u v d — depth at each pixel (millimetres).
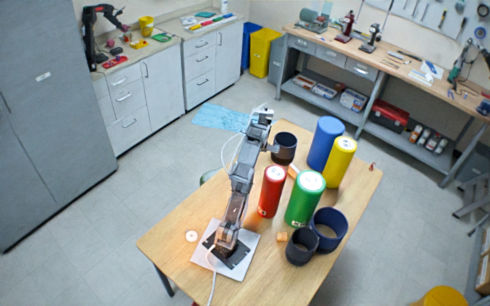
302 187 1132
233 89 3469
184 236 1246
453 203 2411
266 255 1209
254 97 3376
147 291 1738
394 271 1926
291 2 3232
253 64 3642
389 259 1998
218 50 2866
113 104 2143
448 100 2067
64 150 1818
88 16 1719
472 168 2440
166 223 1285
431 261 1981
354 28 2933
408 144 2673
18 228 1726
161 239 1225
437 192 2502
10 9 1117
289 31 2716
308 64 3578
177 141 2765
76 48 1549
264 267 1168
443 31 2321
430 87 2143
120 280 1768
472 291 1629
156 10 2541
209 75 2957
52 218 2036
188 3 2807
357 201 1444
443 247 2070
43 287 1640
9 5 1103
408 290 1815
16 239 1742
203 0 2949
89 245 1921
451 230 2191
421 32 2487
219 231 1091
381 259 1999
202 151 2692
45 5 1260
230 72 3234
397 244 2093
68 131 1780
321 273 1158
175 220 1300
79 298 1635
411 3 2381
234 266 1143
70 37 1480
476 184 2273
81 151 1949
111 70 1951
